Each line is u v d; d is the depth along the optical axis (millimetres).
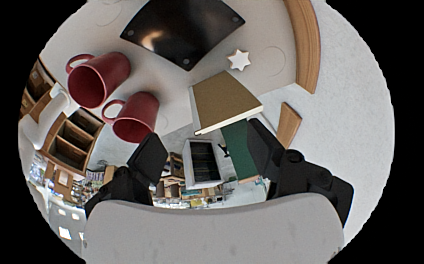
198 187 1608
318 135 241
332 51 65
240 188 5938
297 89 261
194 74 199
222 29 115
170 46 129
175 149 2104
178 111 273
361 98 52
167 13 78
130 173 54
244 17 103
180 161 2316
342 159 141
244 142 1440
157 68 172
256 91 256
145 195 58
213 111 144
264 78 225
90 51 86
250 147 83
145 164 64
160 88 210
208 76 208
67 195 386
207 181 1436
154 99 215
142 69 165
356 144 89
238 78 220
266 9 77
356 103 70
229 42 150
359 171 70
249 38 142
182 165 2358
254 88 248
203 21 100
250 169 1203
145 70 168
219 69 197
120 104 197
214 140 2066
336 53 59
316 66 127
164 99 235
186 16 89
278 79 228
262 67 199
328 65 100
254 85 240
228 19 98
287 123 403
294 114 326
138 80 181
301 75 194
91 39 66
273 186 51
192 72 195
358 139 81
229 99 145
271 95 471
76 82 79
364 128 60
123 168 56
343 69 67
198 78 208
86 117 906
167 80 198
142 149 67
